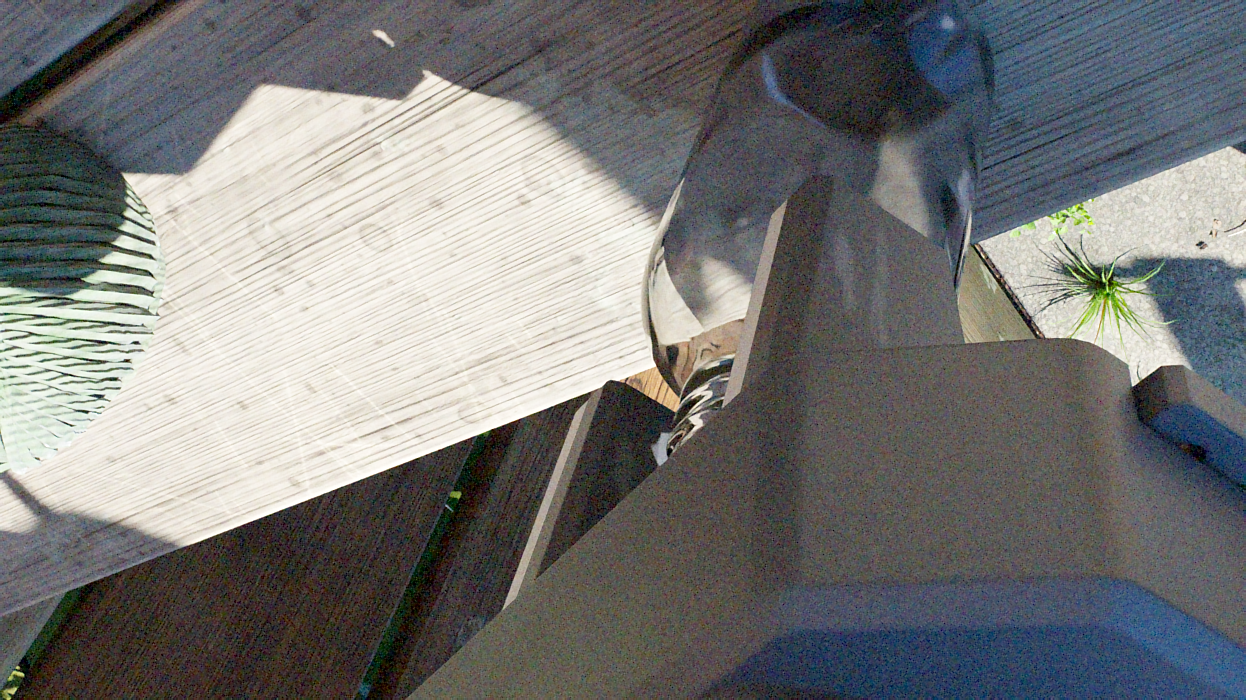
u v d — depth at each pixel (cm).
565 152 27.5
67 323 28.2
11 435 28.0
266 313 32.3
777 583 9.9
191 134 29.5
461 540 70.4
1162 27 23.0
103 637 55.2
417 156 28.4
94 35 63.7
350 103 28.0
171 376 34.5
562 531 17.9
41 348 27.7
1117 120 24.2
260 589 61.1
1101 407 10.6
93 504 38.6
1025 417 10.5
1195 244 120.5
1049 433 10.4
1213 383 128.8
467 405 32.5
